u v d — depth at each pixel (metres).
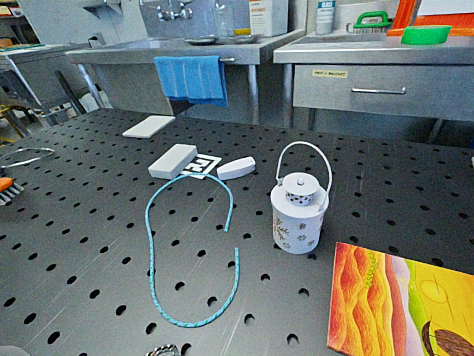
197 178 0.476
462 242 0.306
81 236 0.370
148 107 1.294
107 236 0.366
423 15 0.721
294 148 0.545
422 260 0.289
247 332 0.240
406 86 0.639
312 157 0.519
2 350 0.078
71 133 0.740
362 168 0.458
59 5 1.874
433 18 0.708
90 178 0.510
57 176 0.532
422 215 0.348
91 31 1.887
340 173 0.451
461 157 0.461
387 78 0.647
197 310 0.262
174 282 0.293
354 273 0.272
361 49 0.629
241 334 0.239
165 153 0.526
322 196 0.285
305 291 0.276
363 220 0.350
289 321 0.245
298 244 0.298
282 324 0.244
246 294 0.273
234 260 0.311
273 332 0.238
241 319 0.251
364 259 0.286
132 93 1.281
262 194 0.418
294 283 0.279
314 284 0.276
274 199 0.288
